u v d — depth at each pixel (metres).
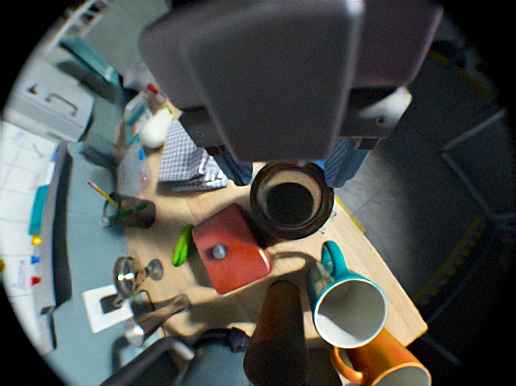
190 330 0.222
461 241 0.629
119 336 0.172
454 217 0.688
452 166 0.743
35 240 0.114
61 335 0.097
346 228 0.202
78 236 0.215
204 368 0.129
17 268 0.085
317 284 0.136
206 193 0.284
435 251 0.695
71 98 0.272
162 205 0.311
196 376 0.117
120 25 0.520
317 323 0.110
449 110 0.837
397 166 0.922
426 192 0.808
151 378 0.156
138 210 0.264
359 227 0.917
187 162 0.242
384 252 0.823
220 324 0.213
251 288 0.218
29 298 0.083
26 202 0.131
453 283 0.584
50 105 0.195
